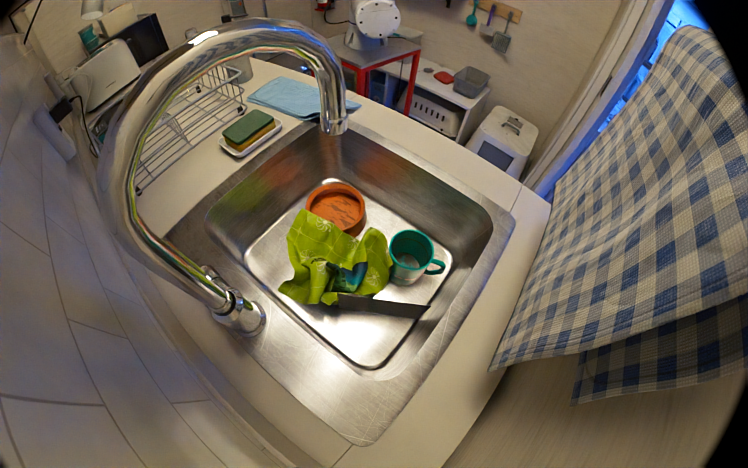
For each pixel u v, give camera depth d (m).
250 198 0.501
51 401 0.062
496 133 1.287
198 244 0.397
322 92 0.203
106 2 0.644
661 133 0.108
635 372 0.096
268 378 0.312
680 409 0.060
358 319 0.509
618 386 0.105
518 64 1.206
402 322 0.506
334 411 0.293
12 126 0.140
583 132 0.829
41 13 0.369
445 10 1.221
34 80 0.276
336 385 0.309
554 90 1.163
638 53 0.436
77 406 0.077
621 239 0.131
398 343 0.487
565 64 1.001
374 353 0.479
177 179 0.465
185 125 0.548
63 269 0.152
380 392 0.306
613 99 0.685
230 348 0.328
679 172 0.084
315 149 0.575
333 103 0.211
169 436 0.128
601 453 0.100
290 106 0.553
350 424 0.286
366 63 0.925
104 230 0.327
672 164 0.094
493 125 1.320
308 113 0.535
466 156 0.498
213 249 0.393
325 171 0.644
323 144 0.577
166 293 0.359
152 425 0.123
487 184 0.465
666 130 0.101
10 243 0.091
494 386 0.306
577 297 0.158
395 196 0.580
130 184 0.110
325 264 0.470
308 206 0.580
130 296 0.261
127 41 0.610
